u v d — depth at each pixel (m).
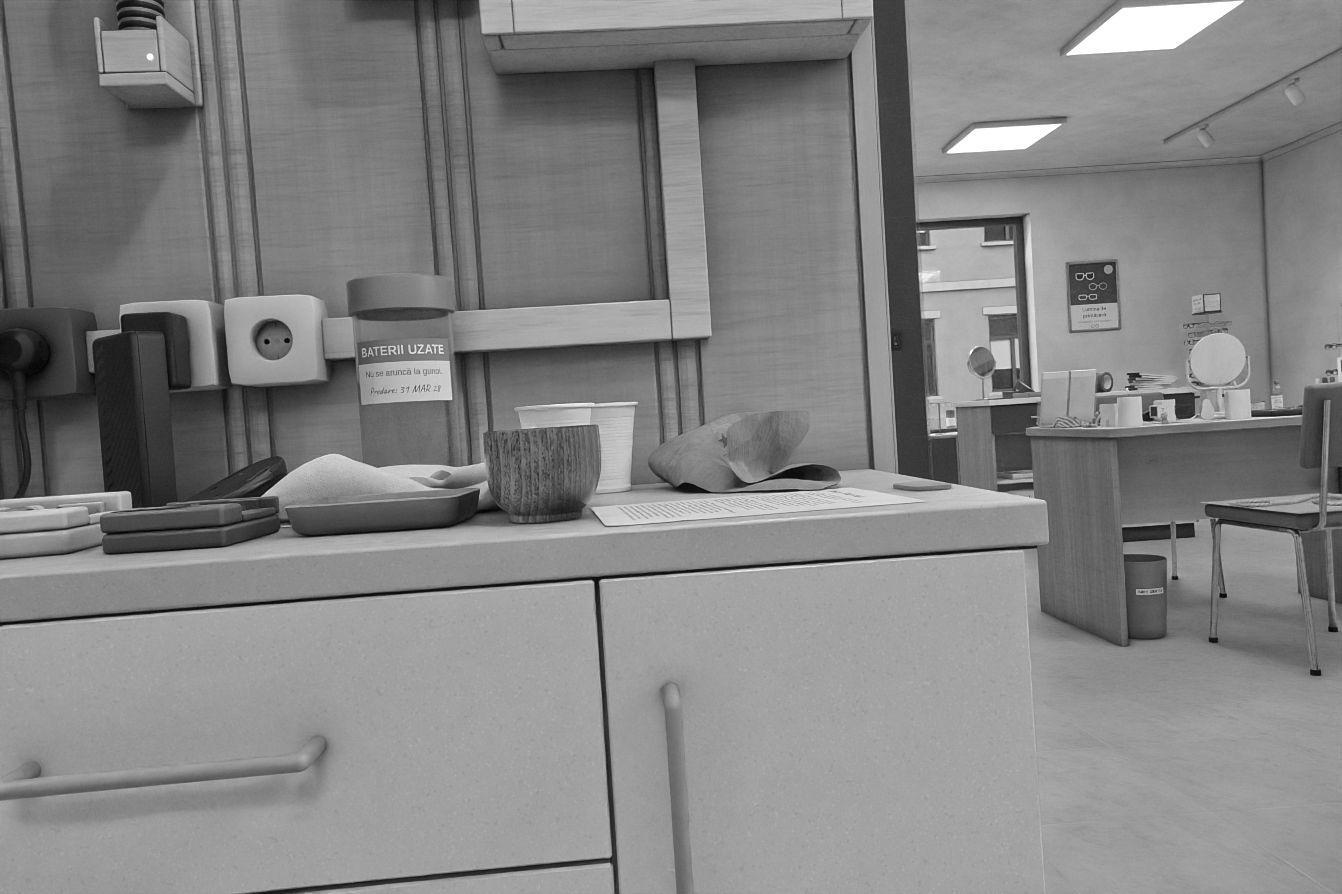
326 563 0.584
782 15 0.906
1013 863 0.612
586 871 0.597
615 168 1.004
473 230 0.999
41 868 0.579
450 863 0.593
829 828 0.605
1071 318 7.772
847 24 0.921
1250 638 3.371
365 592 0.586
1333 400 2.882
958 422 6.079
